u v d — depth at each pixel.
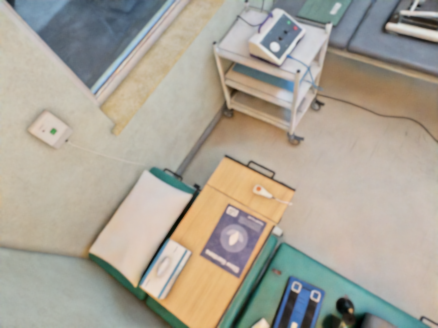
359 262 1.851
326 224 1.984
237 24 1.841
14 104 1.014
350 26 1.862
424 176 1.987
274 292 1.303
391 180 2.019
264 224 1.232
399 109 2.223
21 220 1.259
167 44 1.646
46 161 1.230
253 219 1.250
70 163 1.345
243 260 1.189
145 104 1.605
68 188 1.405
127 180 1.787
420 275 1.757
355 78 2.411
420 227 1.864
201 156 2.394
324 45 1.752
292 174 2.178
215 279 1.185
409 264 1.792
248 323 1.273
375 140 2.160
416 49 1.697
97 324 1.114
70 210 1.486
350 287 1.254
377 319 1.080
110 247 1.432
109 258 1.427
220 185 1.350
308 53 1.638
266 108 2.196
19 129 1.069
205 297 1.164
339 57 2.528
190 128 2.164
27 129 1.087
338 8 1.923
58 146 1.206
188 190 1.593
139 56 1.622
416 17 1.788
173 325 1.333
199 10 1.711
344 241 1.918
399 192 1.976
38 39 1.144
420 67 1.658
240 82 2.000
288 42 1.614
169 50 1.623
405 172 2.023
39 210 1.317
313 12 1.954
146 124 1.694
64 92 1.155
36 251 1.416
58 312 1.026
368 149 2.142
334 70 2.483
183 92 1.868
